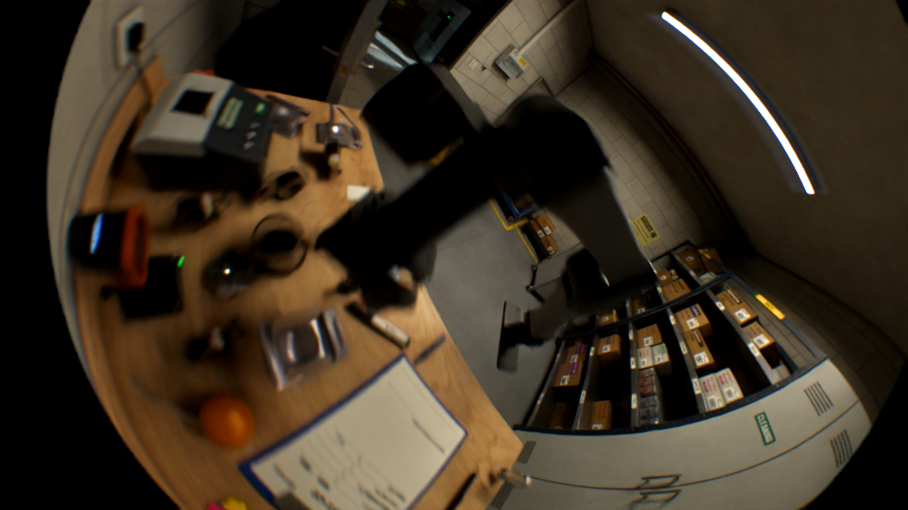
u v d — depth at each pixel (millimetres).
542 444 683
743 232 1346
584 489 328
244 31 484
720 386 451
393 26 3821
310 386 157
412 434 193
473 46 1496
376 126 109
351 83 1886
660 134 1919
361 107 1813
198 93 116
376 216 151
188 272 101
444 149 129
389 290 140
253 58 627
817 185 356
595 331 1612
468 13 3193
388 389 225
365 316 272
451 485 151
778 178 661
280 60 758
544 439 714
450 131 112
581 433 673
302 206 300
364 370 225
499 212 2676
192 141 106
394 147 118
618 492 249
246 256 179
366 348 250
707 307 1207
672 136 1828
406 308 150
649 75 1557
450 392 288
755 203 1003
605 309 232
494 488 172
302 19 667
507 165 107
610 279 205
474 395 311
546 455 597
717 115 1012
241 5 353
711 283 1089
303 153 351
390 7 3372
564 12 1480
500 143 149
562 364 1445
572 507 258
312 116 413
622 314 2160
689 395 690
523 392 1191
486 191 141
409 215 142
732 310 778
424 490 126
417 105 108
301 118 364
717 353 801
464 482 164
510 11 1318
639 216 2297
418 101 108
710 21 568
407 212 142
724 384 442
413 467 150
